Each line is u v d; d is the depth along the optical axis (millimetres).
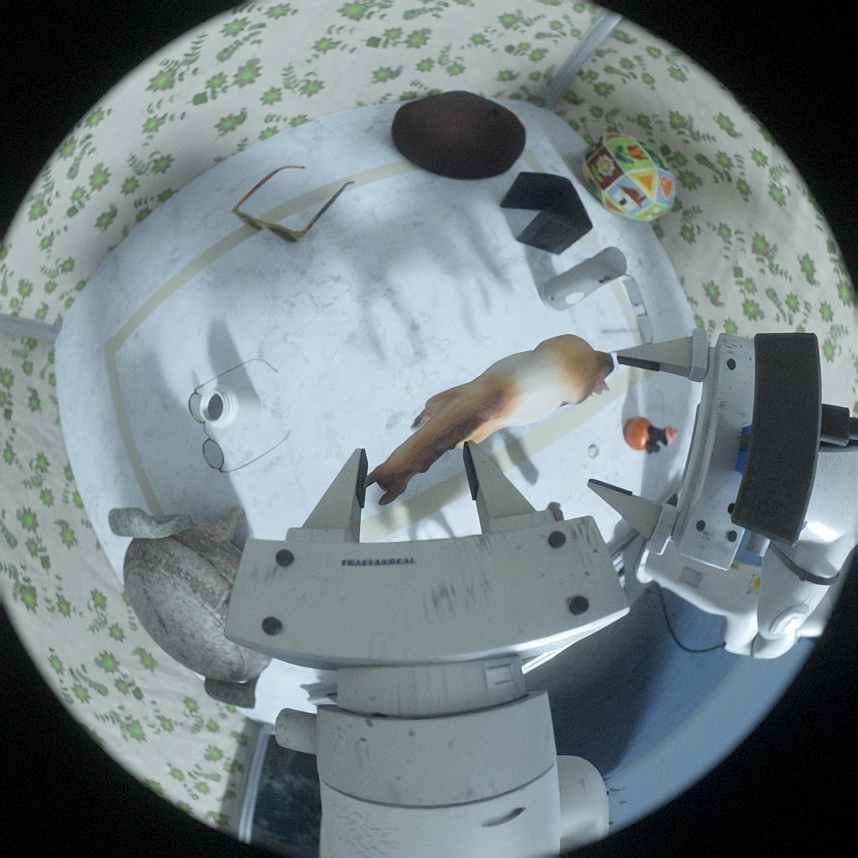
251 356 329
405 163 338
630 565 387
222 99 140
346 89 249
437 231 352
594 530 81
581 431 393
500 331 369
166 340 306
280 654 57
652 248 410
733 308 303
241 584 70
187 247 299
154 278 292
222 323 320
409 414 359
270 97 195
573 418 390
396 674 53
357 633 62
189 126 151
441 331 359
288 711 53
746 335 294
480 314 365
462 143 269
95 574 228
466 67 235
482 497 127
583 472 397
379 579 75
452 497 371
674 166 228
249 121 228
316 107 271
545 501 390
